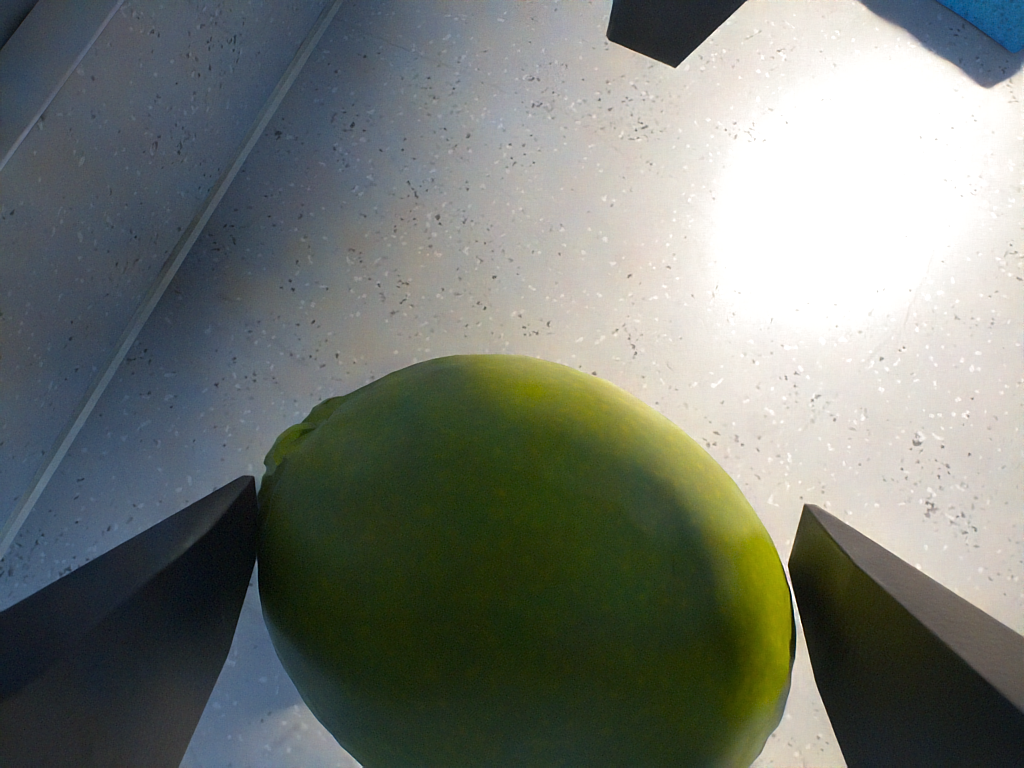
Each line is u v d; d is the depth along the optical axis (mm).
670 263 229
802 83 249
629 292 226
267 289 226
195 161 220
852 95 247
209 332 222
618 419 88
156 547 79
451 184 237
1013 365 219
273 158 240
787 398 216
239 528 93
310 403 215
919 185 237
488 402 86
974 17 252
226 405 215
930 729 71
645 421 90
